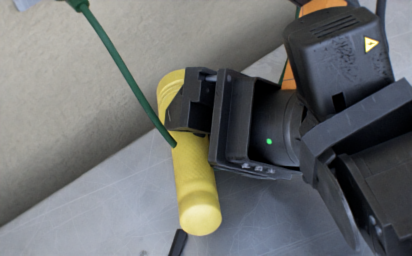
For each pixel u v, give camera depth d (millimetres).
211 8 808
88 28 728
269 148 645
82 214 757
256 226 730
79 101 792
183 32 809
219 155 635
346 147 572
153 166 771
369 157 536
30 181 837
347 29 556
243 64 909
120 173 772
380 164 530
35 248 747
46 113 777
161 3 760
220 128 636
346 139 570
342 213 538
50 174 849
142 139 786
